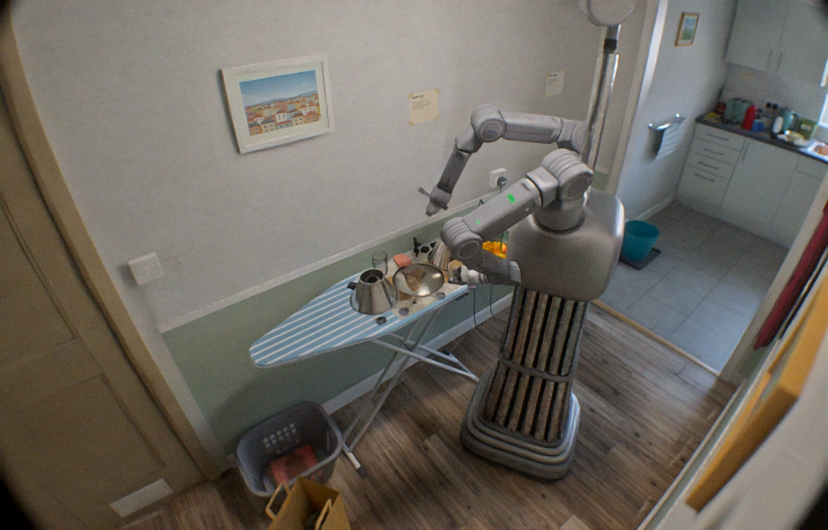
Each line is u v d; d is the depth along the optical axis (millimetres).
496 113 1266
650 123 3053
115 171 1100
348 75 1417
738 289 2956
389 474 1891
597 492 1783
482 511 1739
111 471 1510
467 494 1805
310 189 1524
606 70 1076
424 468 1915
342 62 1382
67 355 1220
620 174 2411
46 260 1076
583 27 2074
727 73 3728
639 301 2880
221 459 1843
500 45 1782
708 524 212
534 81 2025
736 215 3710
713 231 3662
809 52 2867
